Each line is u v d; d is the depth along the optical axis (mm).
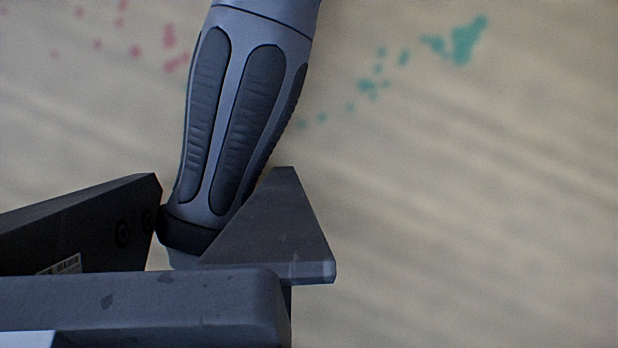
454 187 164
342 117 164
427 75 162
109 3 164
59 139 168
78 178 169
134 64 165
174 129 166
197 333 55
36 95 168
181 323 53
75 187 169
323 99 164
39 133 169
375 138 164
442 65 161
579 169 162
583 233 164
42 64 167
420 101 162
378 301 168
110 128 167
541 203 163
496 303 167
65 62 166
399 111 163
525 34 159
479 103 162
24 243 90
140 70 165
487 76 161
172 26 164
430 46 161
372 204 166
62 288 56
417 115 163
